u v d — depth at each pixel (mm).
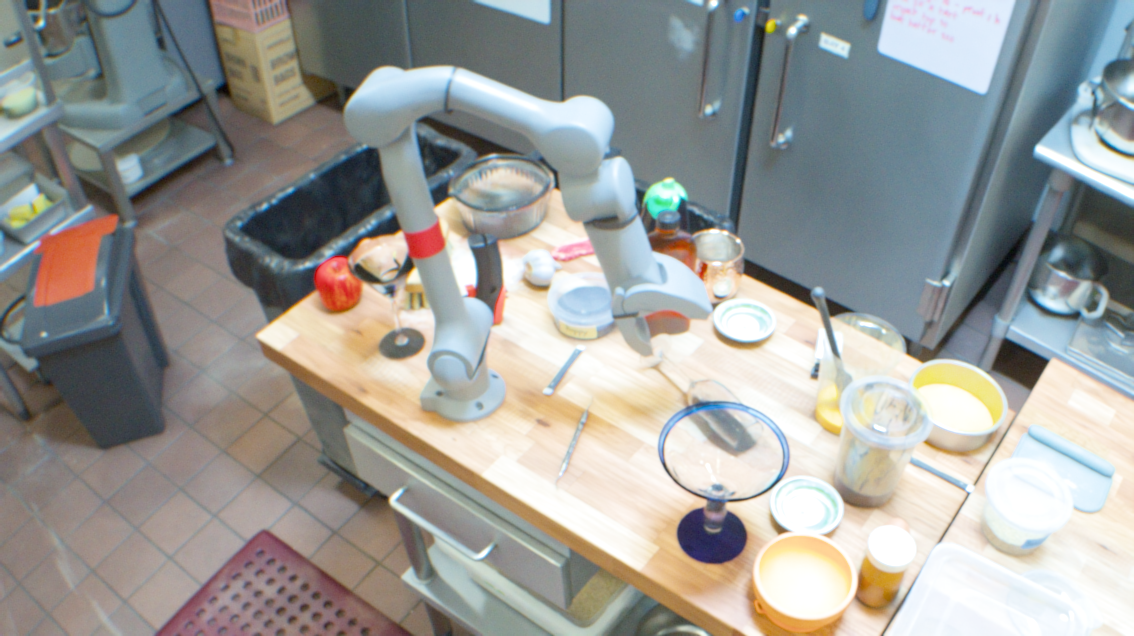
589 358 1316
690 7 2046
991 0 1699
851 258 2397
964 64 1838
